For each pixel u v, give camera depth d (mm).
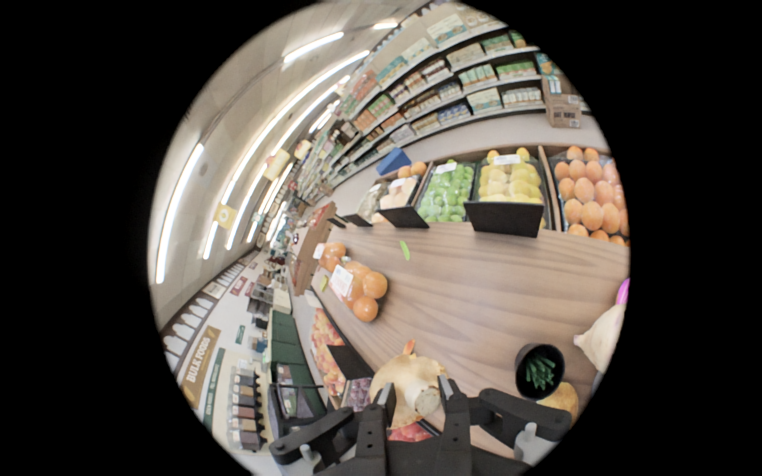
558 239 162
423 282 363
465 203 240
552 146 263
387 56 1251
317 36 1051
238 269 5298
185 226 1049
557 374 73
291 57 1136
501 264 243
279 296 4746
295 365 2195
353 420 59
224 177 2031
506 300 215
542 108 707
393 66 1246
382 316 414
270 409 784
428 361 129
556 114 503
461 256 315
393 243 496
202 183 1230
